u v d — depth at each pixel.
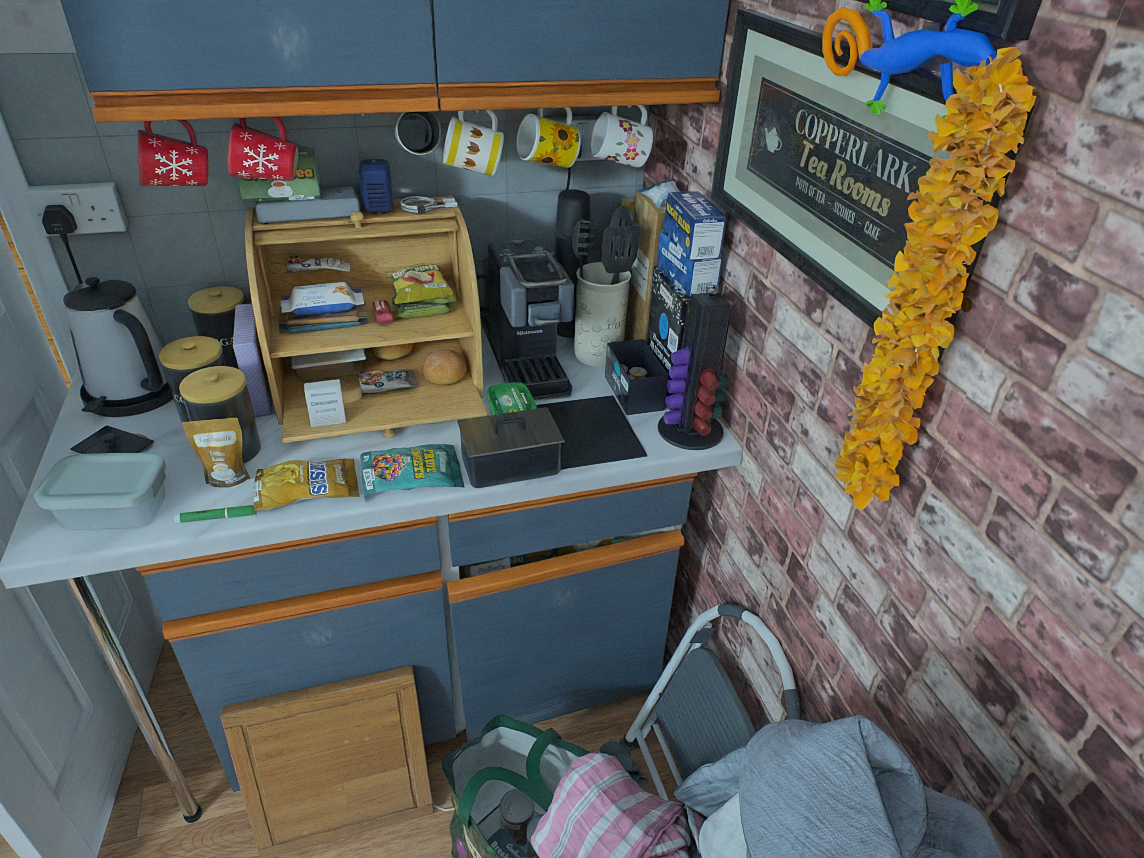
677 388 1.442
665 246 1.493
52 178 1.429
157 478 1.246
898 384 0.924
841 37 0.975
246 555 1.317
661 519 1.580
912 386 0.911
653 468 1.445
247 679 1.493
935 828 0.739
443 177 1.640
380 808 1.697
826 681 1.319
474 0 1.186
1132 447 0.729
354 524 1.311
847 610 1.227
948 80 0.832
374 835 1.712
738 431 1.501
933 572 1.020
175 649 1.395
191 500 1.305
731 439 1.512
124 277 1.566
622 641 1.766
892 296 0.896
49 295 1.535
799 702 1.390
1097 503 0.773
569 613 1.639
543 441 1.349
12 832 1.377
